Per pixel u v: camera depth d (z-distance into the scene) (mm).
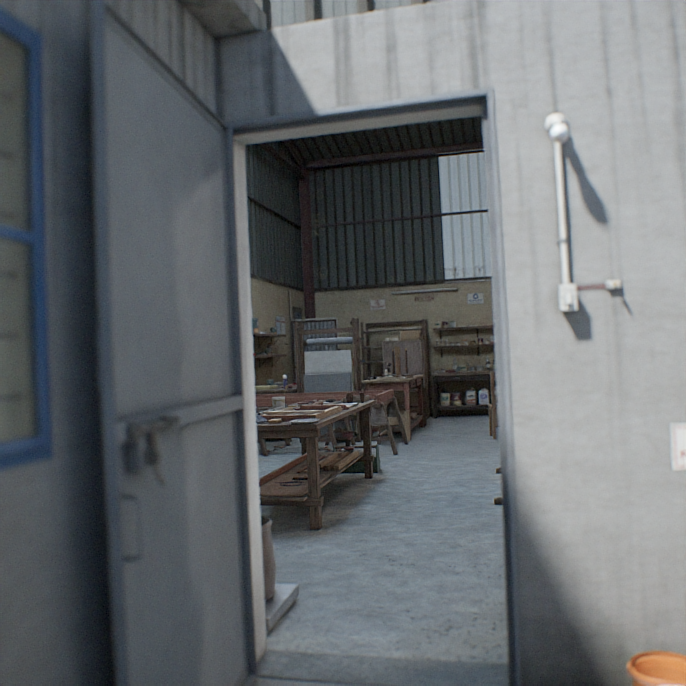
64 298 1584
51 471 1504
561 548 2220
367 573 3626
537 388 2245
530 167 2258
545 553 2232
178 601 1872
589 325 2208
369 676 2430
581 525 2206
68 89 1629
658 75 2162
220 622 2199
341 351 9309
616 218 2191
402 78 2365
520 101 2267
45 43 1545
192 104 2172
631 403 2174
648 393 2162
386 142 12274
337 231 13040
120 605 1497
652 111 2166
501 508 4958
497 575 3484
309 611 3111
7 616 1338
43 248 1516
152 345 1796
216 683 2126
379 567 3719
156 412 1780
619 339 2185
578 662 2201
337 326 11703
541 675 2229
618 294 2187
